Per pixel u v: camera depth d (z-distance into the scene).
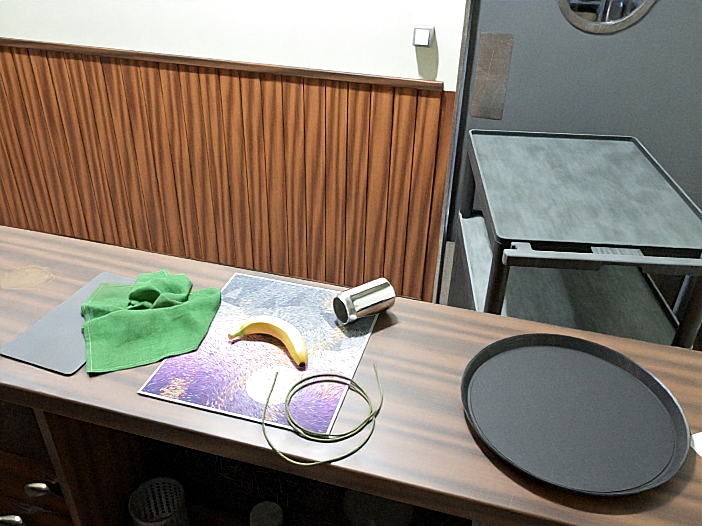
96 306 1.201
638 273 2.127
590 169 2.049
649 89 2.233
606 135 2.271
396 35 2.350
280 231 2.952
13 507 1.478
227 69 2.600
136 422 1.006
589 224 1.724
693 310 1.702
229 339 1.153
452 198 2.664
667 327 1.874
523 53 2.287
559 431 0.987
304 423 0.991
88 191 3.154
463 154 2.550
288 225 2.920
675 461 0.937
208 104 2.708
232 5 2.466
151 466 1.483
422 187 2.630
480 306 1.944
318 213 2.841
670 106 2.242
